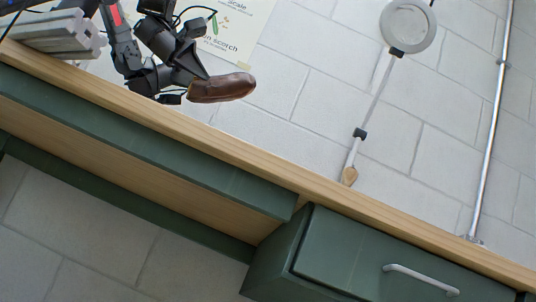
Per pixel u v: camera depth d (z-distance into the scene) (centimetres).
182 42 100.9
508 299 87.6
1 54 80.4
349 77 162.4
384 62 167.0
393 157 156.8
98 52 76.6
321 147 152.9
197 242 132.3
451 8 181.6
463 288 86.5
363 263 84.4
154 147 84.1
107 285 129.0
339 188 84.2
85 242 131.2
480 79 173.8
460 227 154.2
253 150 83.2
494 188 161.2
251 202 84.5
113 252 131.9
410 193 154.2
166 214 132.1
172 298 131.4
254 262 121.2
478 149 164.4
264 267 103.1
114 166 116.3
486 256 85.8
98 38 76.2
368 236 86.0
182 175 84.1
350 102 159.6
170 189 115.2
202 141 82.0
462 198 157.5
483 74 174.9
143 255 133.3
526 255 156.2
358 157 154.4
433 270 86.4
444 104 167.0
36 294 124.2
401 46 147.8
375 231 86.5
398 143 158.6
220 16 159.7
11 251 126.1
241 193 84.6
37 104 82.2
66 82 80.7
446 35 176.7
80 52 77.3
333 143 154.1
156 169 105.3
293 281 83.0
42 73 81.1
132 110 81.3
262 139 150.0
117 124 84.0
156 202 132.3
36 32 75.6
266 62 158.1
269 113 153.0
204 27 110.2
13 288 123.3
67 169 130.3
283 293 97.7
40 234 129.2
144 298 129.9
